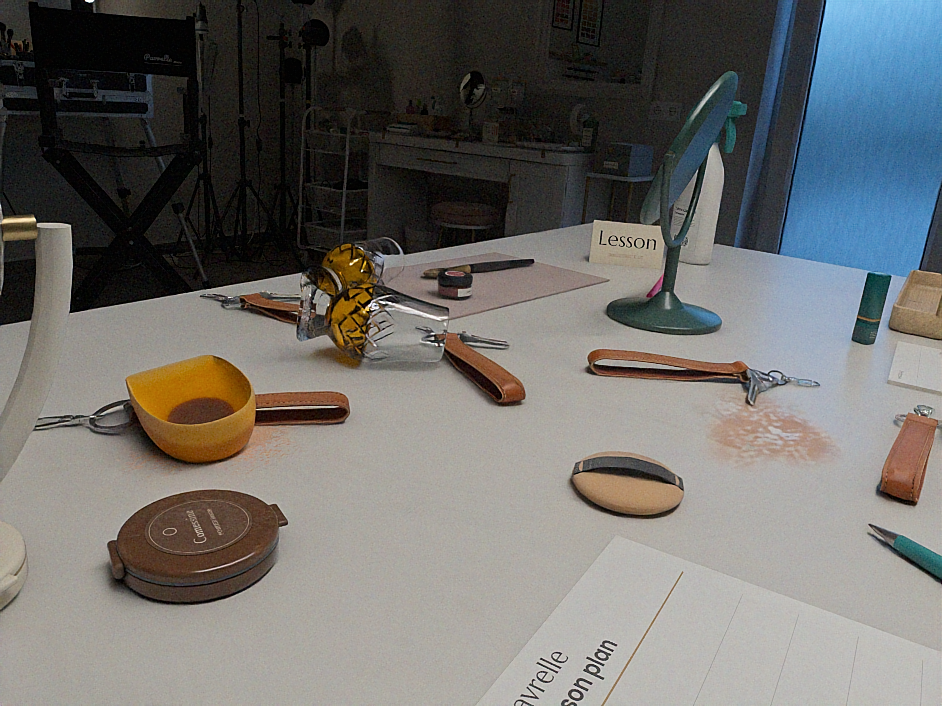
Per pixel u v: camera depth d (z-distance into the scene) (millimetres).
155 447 432
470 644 294
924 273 1001
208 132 4272
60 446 425
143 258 2857
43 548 333
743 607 327
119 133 3866
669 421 521
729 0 3107
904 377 638
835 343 736
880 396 599
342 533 362
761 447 490
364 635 294
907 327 786
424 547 355
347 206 3905
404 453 447
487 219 3524
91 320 646
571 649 294
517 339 677
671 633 307
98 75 3067
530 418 509
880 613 329
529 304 798
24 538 339
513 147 3279
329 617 303
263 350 603
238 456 429
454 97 4094
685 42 3258
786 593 339
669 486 406
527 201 3312
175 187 2845
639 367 617
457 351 595
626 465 413
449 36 4027
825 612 326
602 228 1034
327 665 277
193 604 305
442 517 382
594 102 3588
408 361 602
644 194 3532
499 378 530
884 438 517
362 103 4529
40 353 173
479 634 300
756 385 583
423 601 317
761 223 3371
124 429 451
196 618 297
